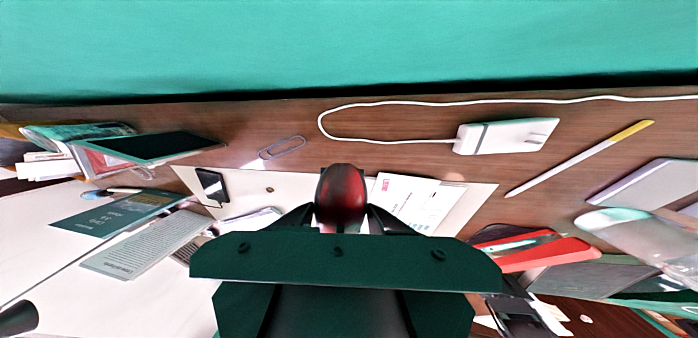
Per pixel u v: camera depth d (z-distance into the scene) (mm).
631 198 224
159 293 872
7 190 370
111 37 80
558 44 98
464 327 51
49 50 95
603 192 234
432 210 318
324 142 276
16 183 402
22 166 306
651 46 104
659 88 161
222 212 505
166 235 454
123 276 352
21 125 289
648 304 339
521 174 245
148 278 818
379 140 254
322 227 118
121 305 728
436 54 112
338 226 110
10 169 360
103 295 672
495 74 179
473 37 87
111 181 521
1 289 473
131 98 376
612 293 349
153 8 59
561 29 79
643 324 1089
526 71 167
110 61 116
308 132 269
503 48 103
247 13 63
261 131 286
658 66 155
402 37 85
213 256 52
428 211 322
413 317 54
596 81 238
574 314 1143
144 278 802
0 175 458
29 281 513
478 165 249
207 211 526
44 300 542
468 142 205
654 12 66
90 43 86
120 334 733
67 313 589
